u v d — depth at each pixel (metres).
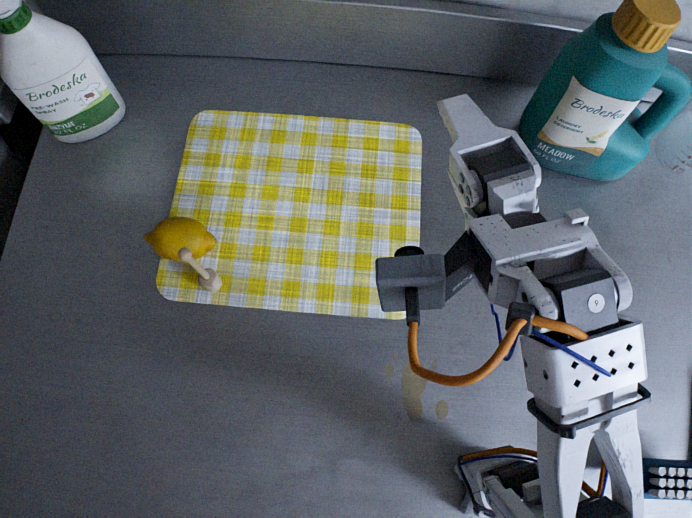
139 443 0.471
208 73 0.616
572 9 0.521
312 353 0.507
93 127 0.564
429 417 0.490
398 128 0.595
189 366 0.498
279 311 0.520
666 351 0.518
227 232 0.544
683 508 0.462
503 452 0.380
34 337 0.500
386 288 0.253
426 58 0.599
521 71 0.604
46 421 0.473
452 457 0.478
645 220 0.570
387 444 0.480
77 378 0.489
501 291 0.238
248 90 0.609
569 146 0.521
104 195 0.557
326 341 0.512
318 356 0.506
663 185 0.587
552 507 0.234
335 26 0.559
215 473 0.465
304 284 0.528
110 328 0.507
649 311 0.533
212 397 0.489
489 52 0.577
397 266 0.251
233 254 0.536
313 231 0.548
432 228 0.556
